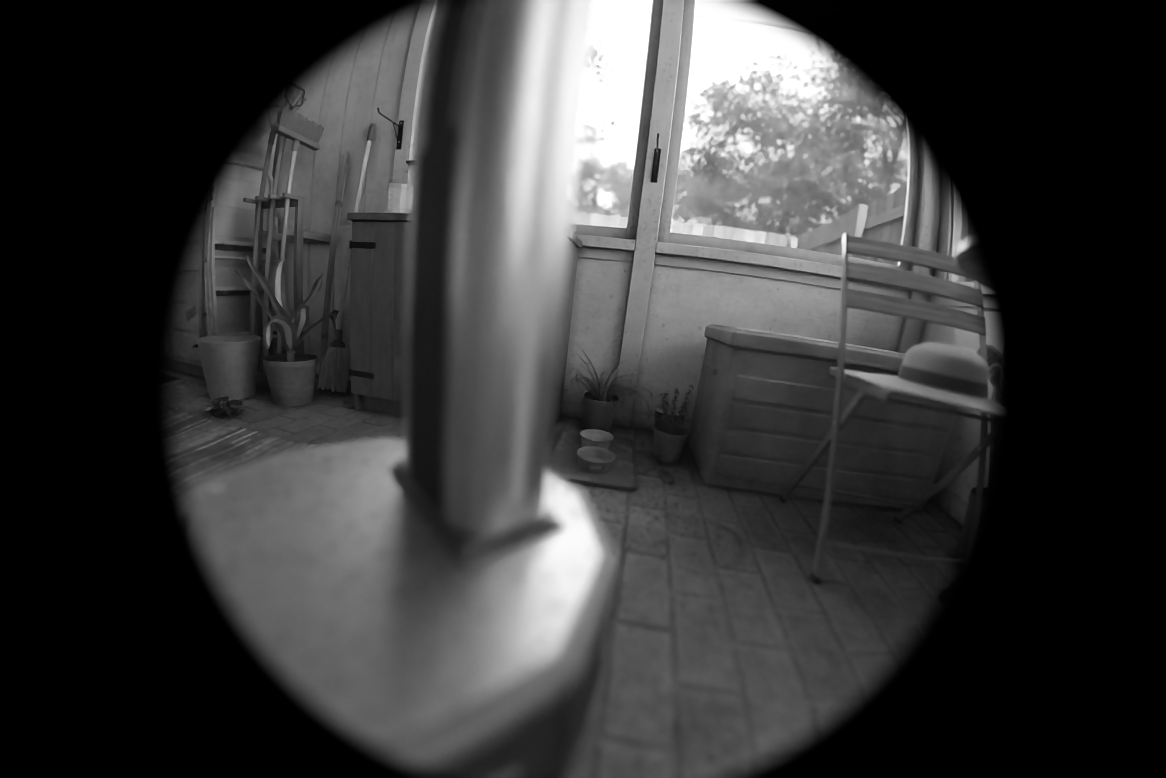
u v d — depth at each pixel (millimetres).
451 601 325
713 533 941
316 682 221
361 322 1412
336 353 1699
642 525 946
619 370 1640
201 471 857
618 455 1372
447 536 407
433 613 308
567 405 1773
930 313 823
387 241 1324
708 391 1354
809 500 1175
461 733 214
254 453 1014
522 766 264
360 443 627
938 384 661
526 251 345
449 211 354
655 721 456
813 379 1101
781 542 922
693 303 1584
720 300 1562
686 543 887
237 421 1229
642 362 1675
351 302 1403
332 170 1738
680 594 717
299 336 1467
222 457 954
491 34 287
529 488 422
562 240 371
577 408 1768
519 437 394
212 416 1230
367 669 244
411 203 438
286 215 1536
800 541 932
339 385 1703
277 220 1824
